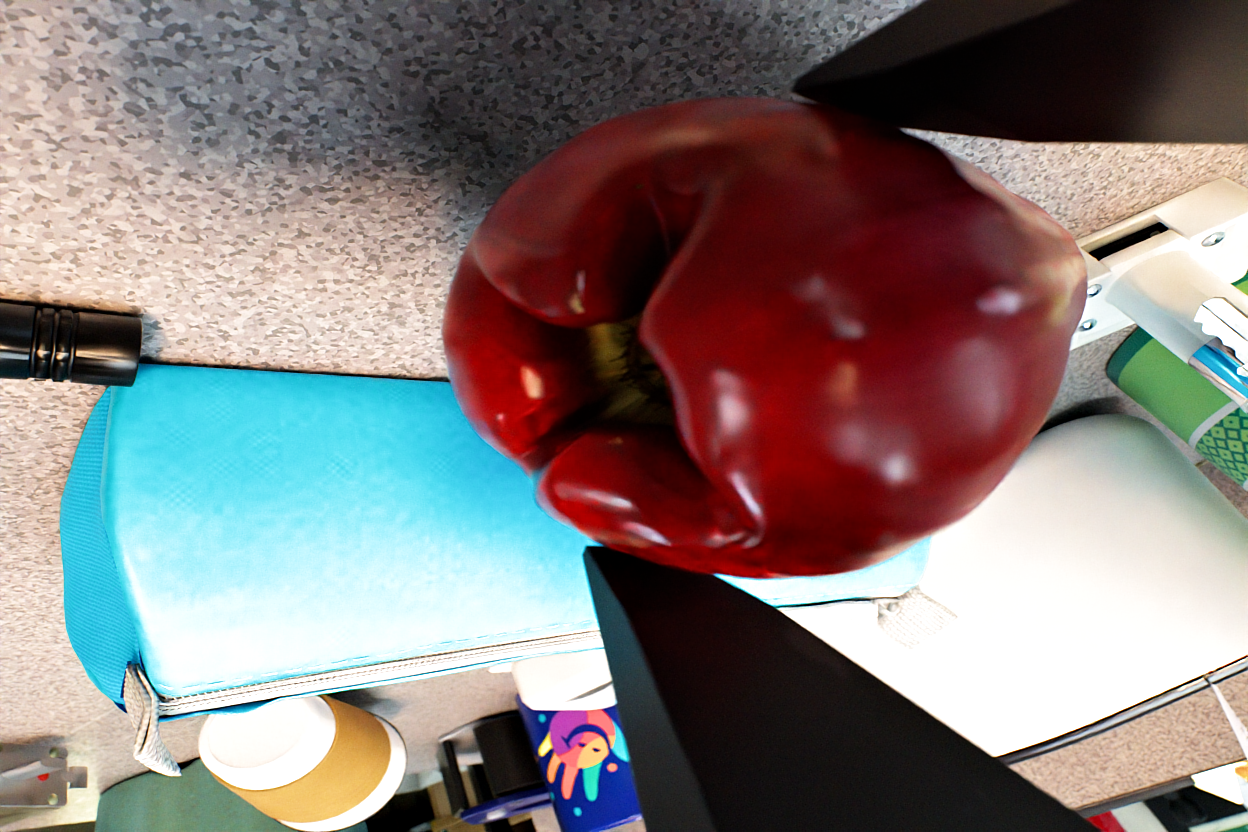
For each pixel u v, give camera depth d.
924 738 0.070
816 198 0.055
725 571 0.075
